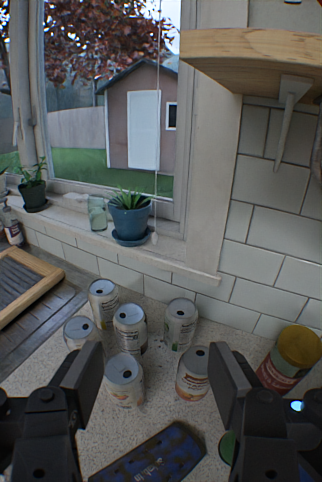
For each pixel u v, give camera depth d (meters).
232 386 0.064
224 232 0.399
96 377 0.084
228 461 0.233
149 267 0.536
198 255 0.443
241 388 0.062
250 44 0.102
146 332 0.408
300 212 0.321
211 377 0.091
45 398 0.052
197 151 0.354
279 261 0.375
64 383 0.063
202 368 0.300
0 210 0.825
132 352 0.410
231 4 0.215
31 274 0.612
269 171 0.318
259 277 0.409
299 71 0.109
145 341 0.416
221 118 0.308
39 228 0.710
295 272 0.368
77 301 0.560
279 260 0.374
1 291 0.542
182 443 0.261
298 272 0.365
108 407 0.333
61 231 0.629
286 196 0.322
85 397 0.068
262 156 0.313
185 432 0.281
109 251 0.579
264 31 0.094
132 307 0.410
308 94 0.179
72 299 0.565
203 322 0.519
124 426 0.304
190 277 0.475
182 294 0.526
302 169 0.292
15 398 0.055
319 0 0.114
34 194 0.662
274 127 0.285
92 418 0.311
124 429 0.299
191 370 0.300
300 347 0.288
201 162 0.357
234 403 0.063
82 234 0.586
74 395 0.061
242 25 0.225
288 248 0.356
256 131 0.300
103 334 0.479
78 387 0.062
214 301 0.489
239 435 0.055
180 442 0.262
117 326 0.380
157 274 0.534
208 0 0.225
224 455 0.239
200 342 0.468
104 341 0.463
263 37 0.096
